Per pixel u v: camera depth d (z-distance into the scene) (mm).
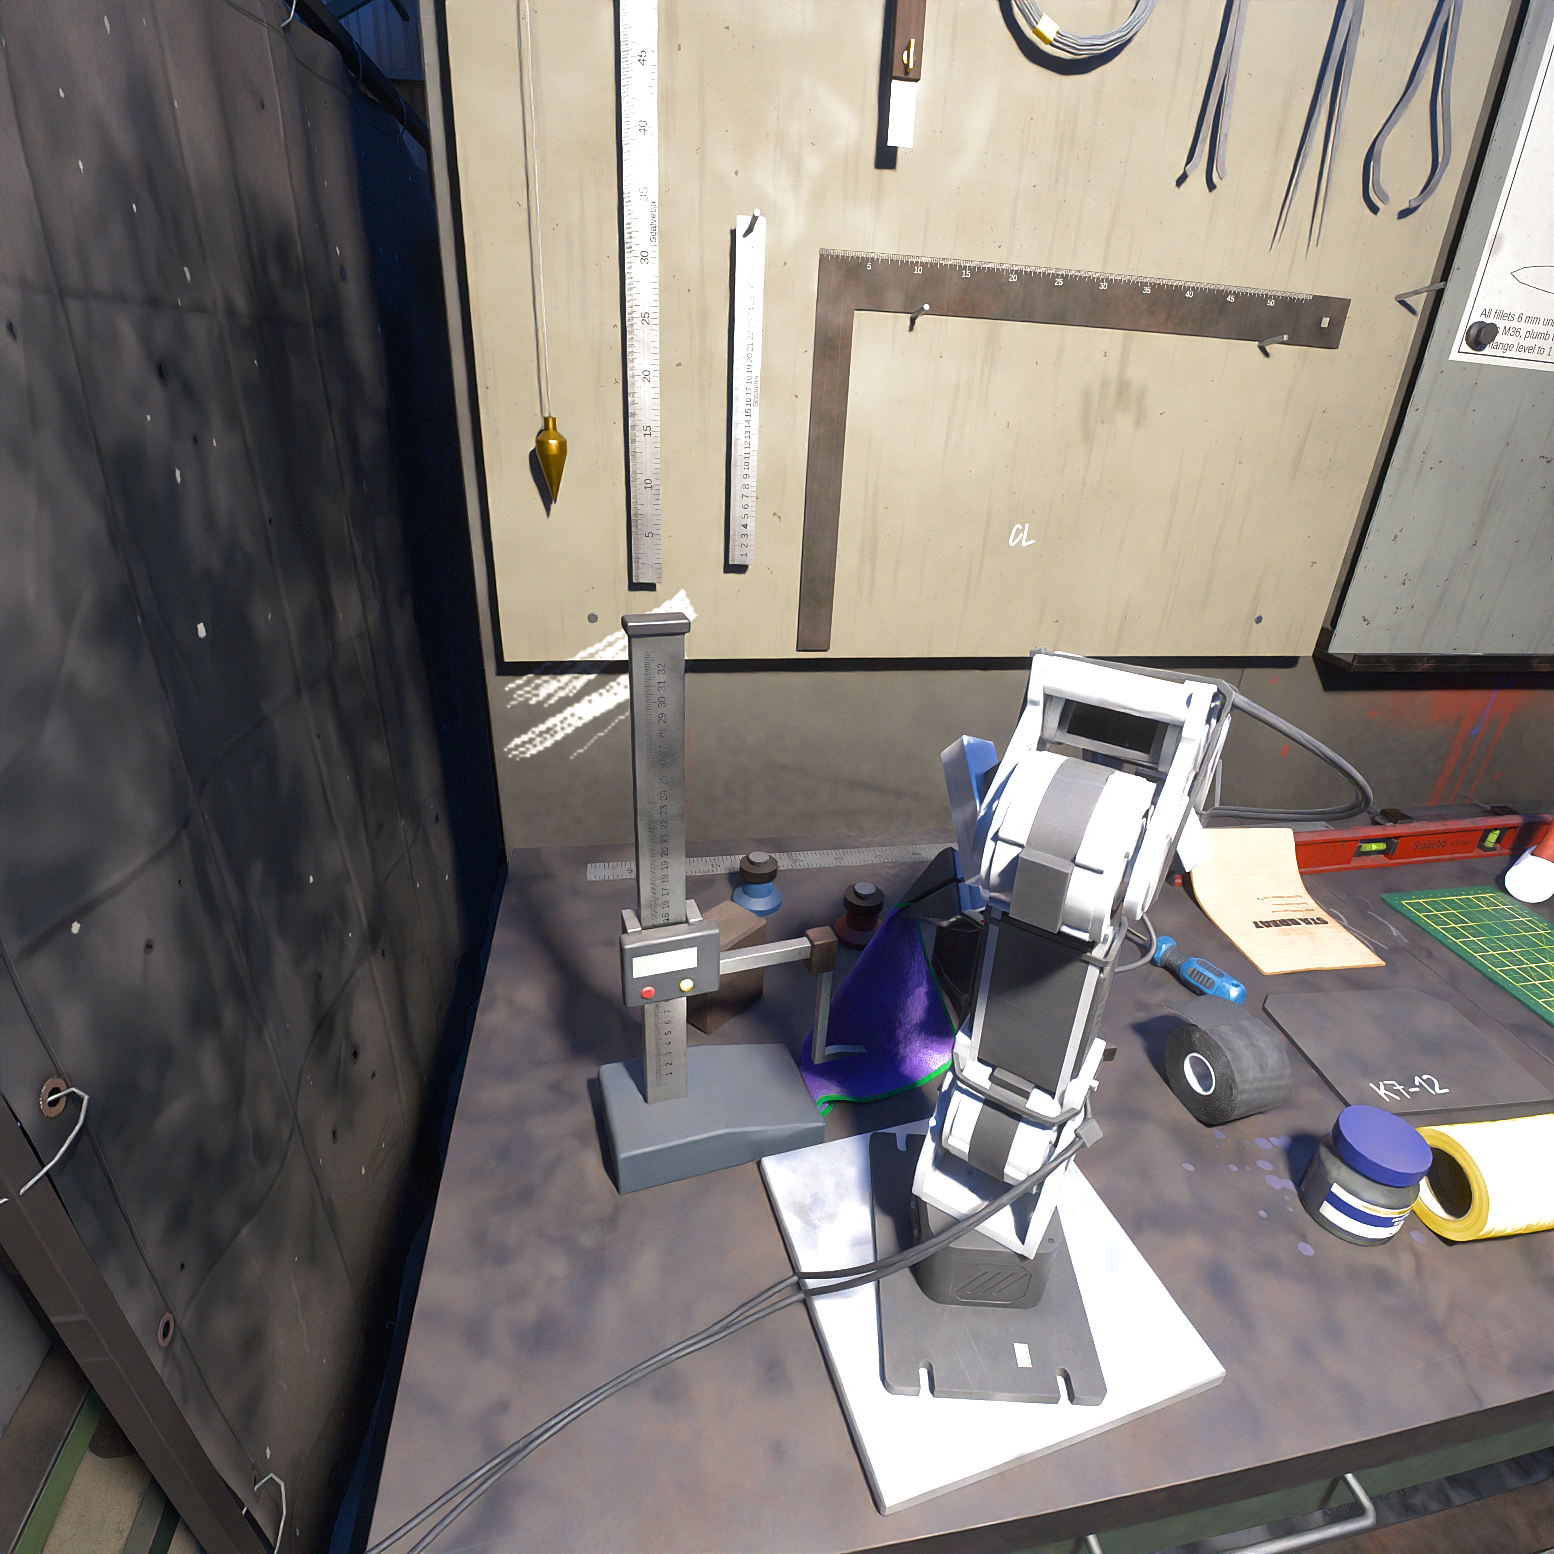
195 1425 672
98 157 574
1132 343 864
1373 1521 576
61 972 534
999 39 725
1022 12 696
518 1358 484
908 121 714
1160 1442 456
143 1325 610
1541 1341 508
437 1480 426
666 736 483
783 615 939
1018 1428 449
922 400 858
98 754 546
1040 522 938
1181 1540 623
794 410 843
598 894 921
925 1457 435
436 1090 1496
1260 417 922
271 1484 805
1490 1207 535
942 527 923
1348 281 868
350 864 1052
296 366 969
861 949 852
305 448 996
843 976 815
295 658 917
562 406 807
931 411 864
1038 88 747
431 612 1595
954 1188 503
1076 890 348
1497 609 1111
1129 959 856
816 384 832
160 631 661
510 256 744
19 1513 860
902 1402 460
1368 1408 472
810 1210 568
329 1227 947
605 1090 622
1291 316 874
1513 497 1036
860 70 720
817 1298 512
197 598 726
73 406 535
